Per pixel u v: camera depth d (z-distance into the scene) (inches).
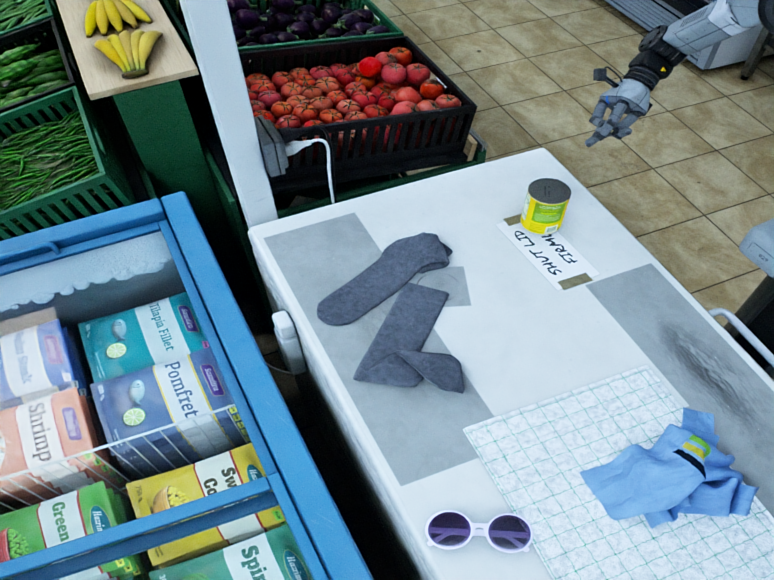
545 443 41.66
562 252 51.42
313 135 62.07
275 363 84.25
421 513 39.16
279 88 71.52
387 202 54.91
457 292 49.21
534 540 37.91
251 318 88.52
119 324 59.86
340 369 45.30
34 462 49.96
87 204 59.72
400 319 47.37
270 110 69.58
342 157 66.04
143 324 59.85
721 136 110.56
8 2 82.00
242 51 69.57
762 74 121.78
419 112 64.97
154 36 60.44
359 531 71.12
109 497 50.73
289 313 49.32
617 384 44.18
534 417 42.78
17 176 62.37
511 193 55.44
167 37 62.60
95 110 68.75
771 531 37.81
